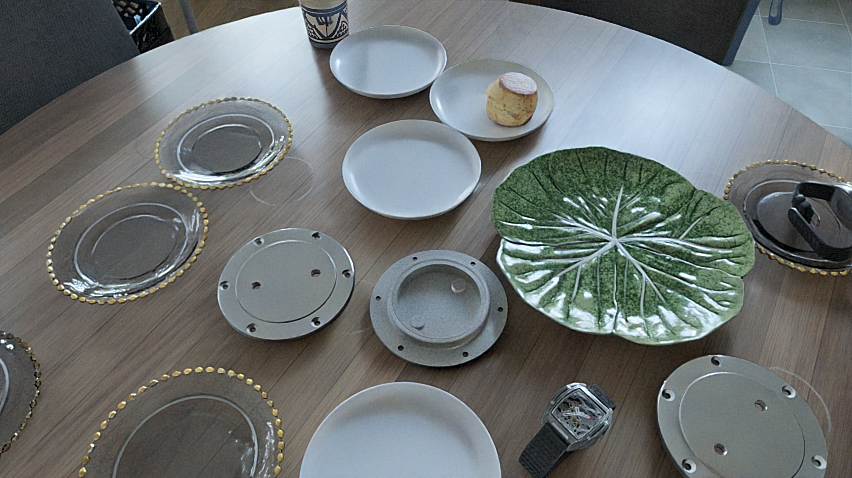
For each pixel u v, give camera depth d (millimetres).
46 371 562
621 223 653
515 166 725
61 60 888
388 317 586
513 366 561
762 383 529
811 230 623
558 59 859
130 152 746
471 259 629
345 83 812
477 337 572
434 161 722
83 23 901
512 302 605
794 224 652
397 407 530
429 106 796
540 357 567
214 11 2347
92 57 923
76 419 533
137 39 1370
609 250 630
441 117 766
